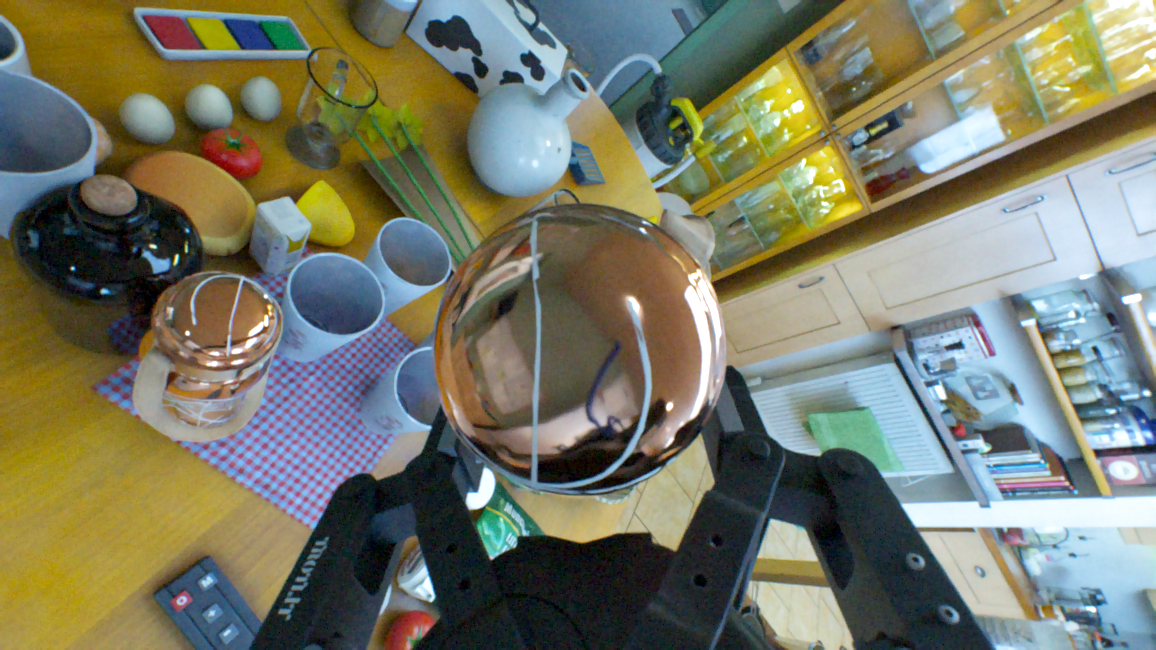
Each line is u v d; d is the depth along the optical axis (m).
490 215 0.802
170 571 0.394
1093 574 2.631
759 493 0.098
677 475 2.143
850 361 2.219
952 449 1.996
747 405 0.126
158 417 0.325
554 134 0.713
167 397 0.300
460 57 0.822
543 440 0.076
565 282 0.073
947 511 2.229
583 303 0.072
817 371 2.314
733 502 0.093
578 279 0.073
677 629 0.073
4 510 0.344
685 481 2.171
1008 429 2.041
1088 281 1.647
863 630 0.088
